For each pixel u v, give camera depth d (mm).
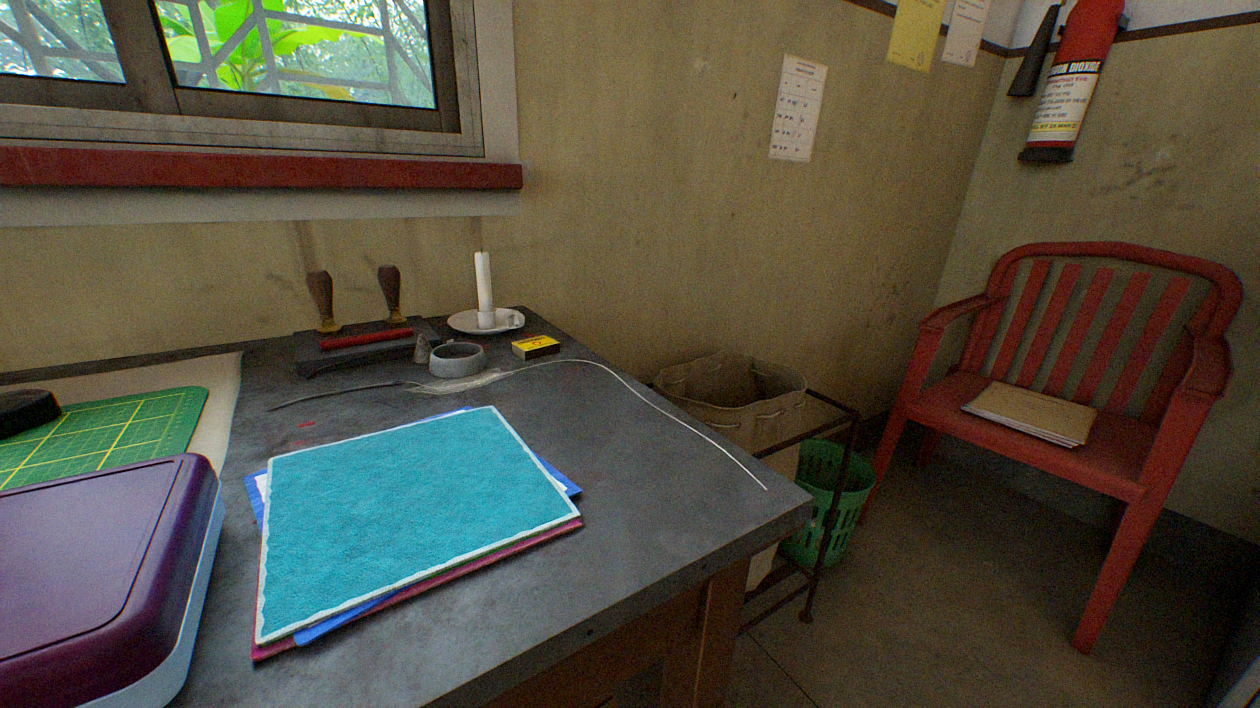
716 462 389
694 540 306
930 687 960
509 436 403
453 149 673
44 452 369
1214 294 1106
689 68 838
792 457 908
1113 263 1291
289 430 416
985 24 1286
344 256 647
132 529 228
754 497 349
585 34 721
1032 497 1546
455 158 678
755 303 1155
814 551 1215
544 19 683
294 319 640
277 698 209
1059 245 1303
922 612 1126
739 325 1150
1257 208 1078
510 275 787
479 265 646
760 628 1073
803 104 1017
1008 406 1182
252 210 575
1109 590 989
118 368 526
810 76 1001
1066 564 1281
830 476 1348
